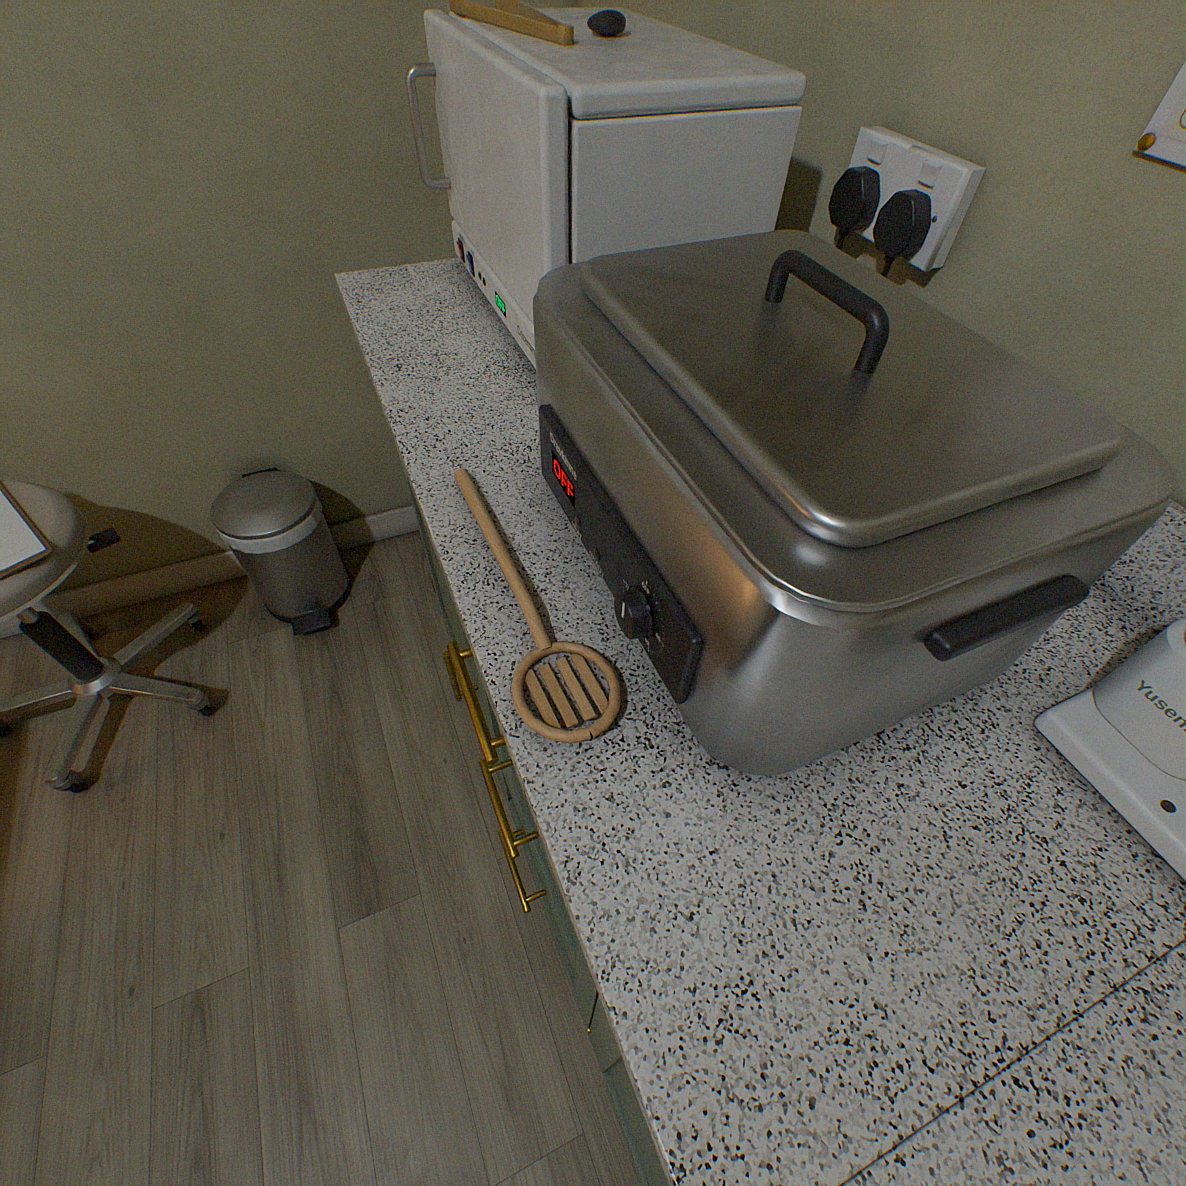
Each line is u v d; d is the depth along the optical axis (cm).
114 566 150.7
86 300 111.3
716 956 34.7
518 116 54.2
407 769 133.0
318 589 151.8
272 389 136.0
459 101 68.5
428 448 63.7
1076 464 32.5
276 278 121.1
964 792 41.6
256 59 98.3
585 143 52.5
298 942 111.1
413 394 70.0
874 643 29.5
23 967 107.1
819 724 35.7
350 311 82.2
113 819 123.9
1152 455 35.7
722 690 36.1
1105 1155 29.9
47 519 105.4
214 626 155.5
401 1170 92.3
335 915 114.2
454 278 89.9
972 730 44.7
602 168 54.5
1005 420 34.2
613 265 45.6
